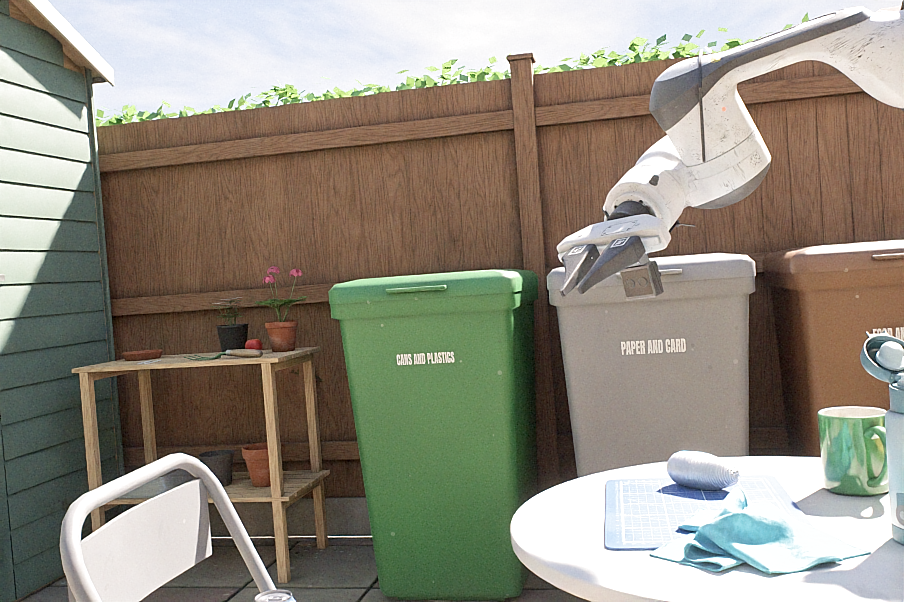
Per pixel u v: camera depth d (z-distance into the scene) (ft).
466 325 8.579
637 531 3.181
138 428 12.222
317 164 11.510
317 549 11.198
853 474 3.445
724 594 2.554
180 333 12.030
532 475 9.920
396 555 9.041
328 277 11.547
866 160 10.128
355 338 8.828
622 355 8.311
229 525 4.398
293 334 10.792
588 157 10.787
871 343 3.066
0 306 9.923
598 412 8.427
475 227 11.112
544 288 10.808
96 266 11.713
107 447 11.696
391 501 8.975
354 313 8.723
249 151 11.568
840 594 2.493
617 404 8.380
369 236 11.404
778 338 9.587
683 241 10.587
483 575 8.877
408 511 8.952
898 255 7.571
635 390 8.329
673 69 3.483
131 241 12.126
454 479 8.808
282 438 11.787
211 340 11.931
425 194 11.230
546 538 3.205
